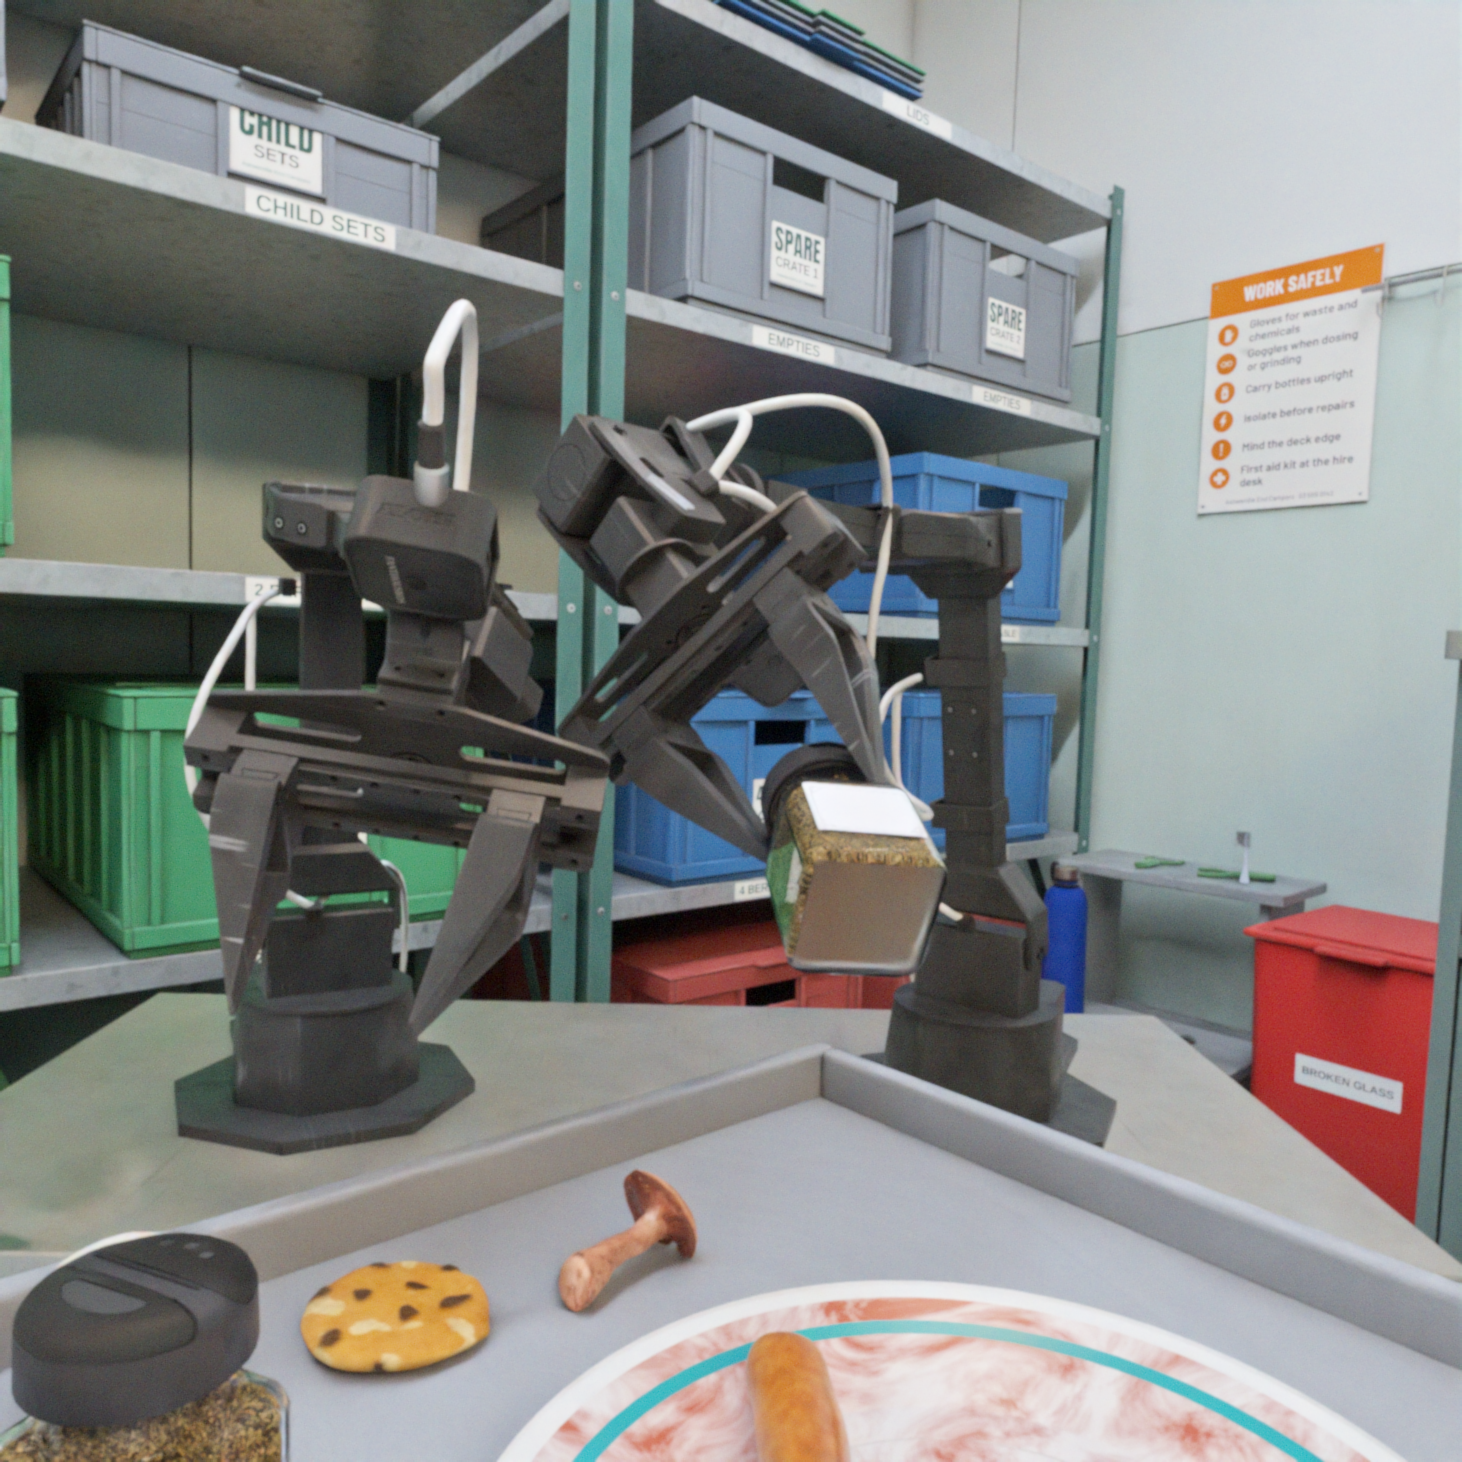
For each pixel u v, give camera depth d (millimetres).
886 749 1956
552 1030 1021
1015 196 2063
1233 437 2082
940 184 2021
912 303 1888
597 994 1537
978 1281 430
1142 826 2248
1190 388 2150
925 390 1863
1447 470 1824
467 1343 373
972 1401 349
